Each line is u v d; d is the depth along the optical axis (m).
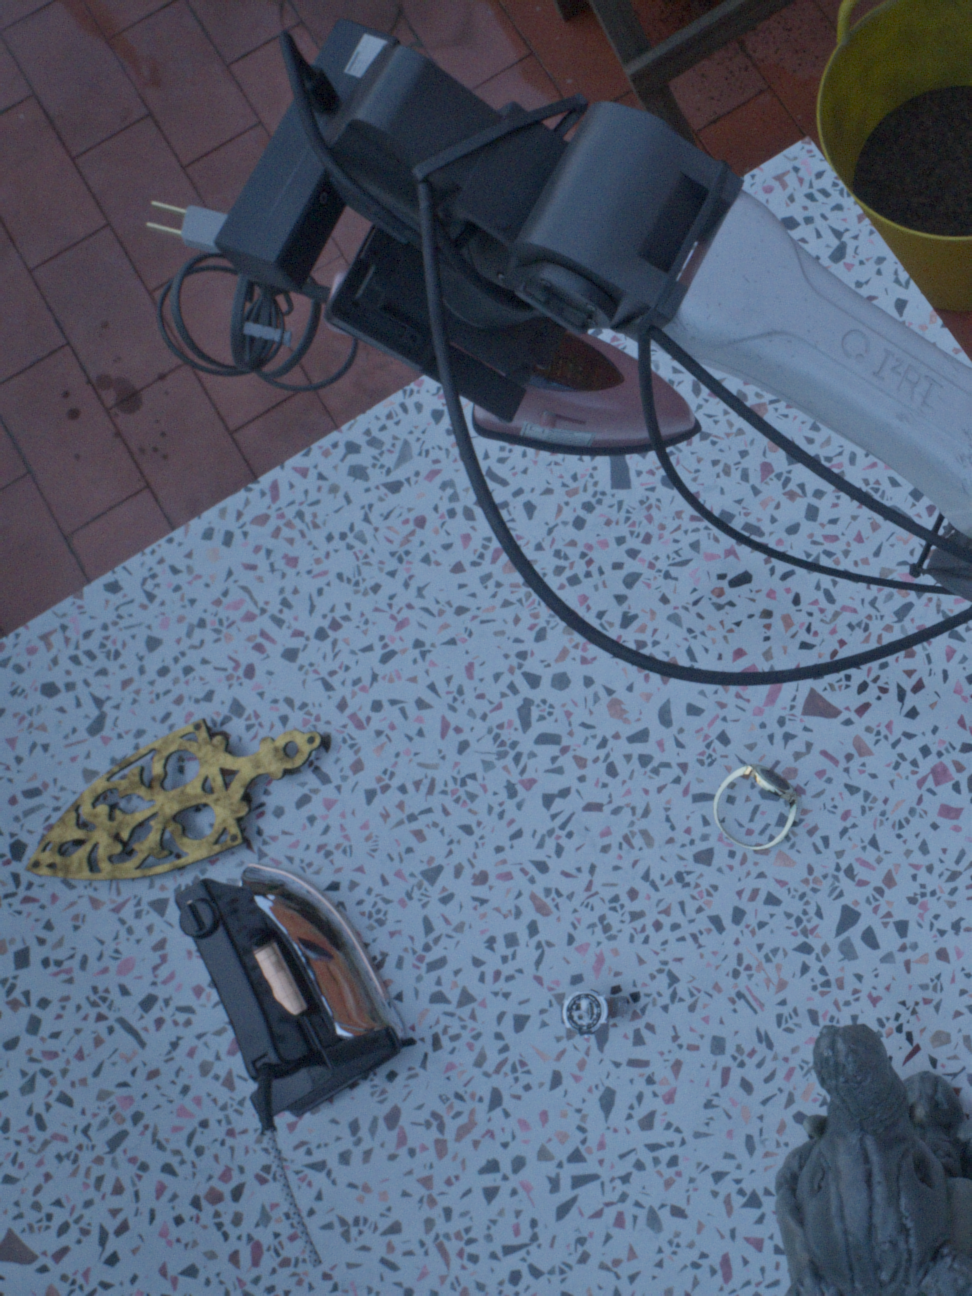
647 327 0.498
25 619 1.913
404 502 1.051
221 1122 0.955
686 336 0.509
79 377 1.991
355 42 0.571
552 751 1.007
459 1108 0.953
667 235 0.500
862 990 0.965
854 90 1.831
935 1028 0.959
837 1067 0.703
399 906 0.984
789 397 0.558
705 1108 0.950
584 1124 0.949
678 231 0.505
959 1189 0.794
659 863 0.987
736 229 0.508
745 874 0.984
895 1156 0.746
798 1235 0.769
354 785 1.004
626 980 0.970
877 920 0.975
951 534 0.646
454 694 1.017
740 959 0.971
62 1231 0.941
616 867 0.987
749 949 0.973
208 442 1.965
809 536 1.038
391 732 1.012
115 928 0.985
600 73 2.081
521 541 1.042
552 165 0.526
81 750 1.014
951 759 0.999
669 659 1.020
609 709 1.012
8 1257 0.938
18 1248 0.939
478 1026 0.965
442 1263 0.932
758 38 2.089
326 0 2.120
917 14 1.799
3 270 2.031
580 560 1.038
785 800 0.995
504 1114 0.952
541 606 1.031
